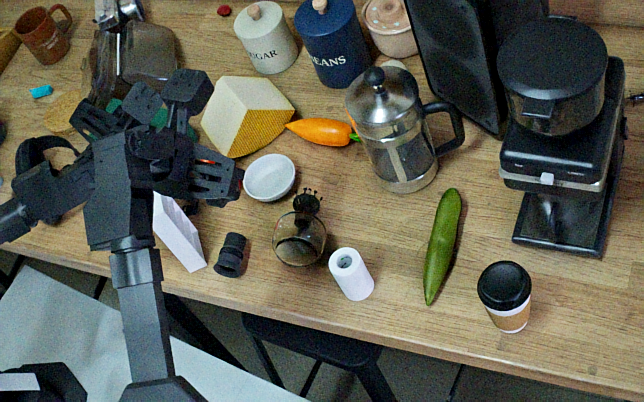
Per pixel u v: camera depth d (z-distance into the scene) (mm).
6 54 1684
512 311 986
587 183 949
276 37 1380
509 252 1126
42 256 1391
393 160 1157
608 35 1283
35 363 1441
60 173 1070
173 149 886
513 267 994
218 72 1486
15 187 1037
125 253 817
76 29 1687
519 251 1123
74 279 2506
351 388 2060
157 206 1146
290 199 1282
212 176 940
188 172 926
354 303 1152
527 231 1110
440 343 1083
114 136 826
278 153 1340
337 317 1147
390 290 1147
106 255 1326
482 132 1249
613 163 1084
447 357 1097
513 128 983
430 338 1091
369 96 1104
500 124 1175
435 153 1213
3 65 1682
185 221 1266
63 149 1495
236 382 1310
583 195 972
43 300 1515
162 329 814
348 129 1288
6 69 1685
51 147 1467
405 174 1186
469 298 1106
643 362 990
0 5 1831
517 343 1052
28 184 1038
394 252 1178
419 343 1092
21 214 1048
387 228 1204
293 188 1292
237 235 1229
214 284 1235
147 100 1104
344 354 1392
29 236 1400
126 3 1579
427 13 1111
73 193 1061
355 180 1267
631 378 984
